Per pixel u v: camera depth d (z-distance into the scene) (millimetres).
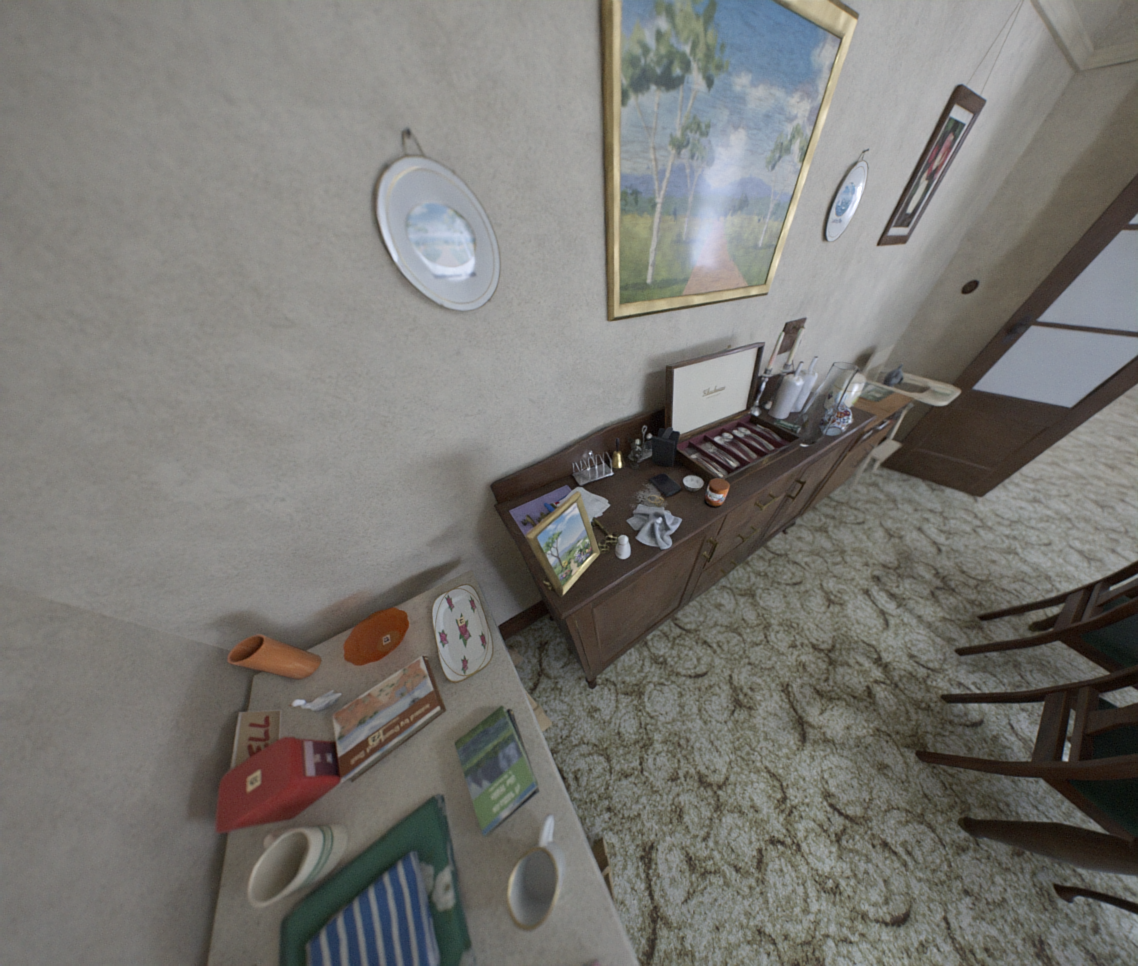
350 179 425
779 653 1472
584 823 1052
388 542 808
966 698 1246
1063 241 1646
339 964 423
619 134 557
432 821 533
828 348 1695
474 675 728
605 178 595
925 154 1127
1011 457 2075
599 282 718
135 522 506
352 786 584
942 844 1023
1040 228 1683
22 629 459
